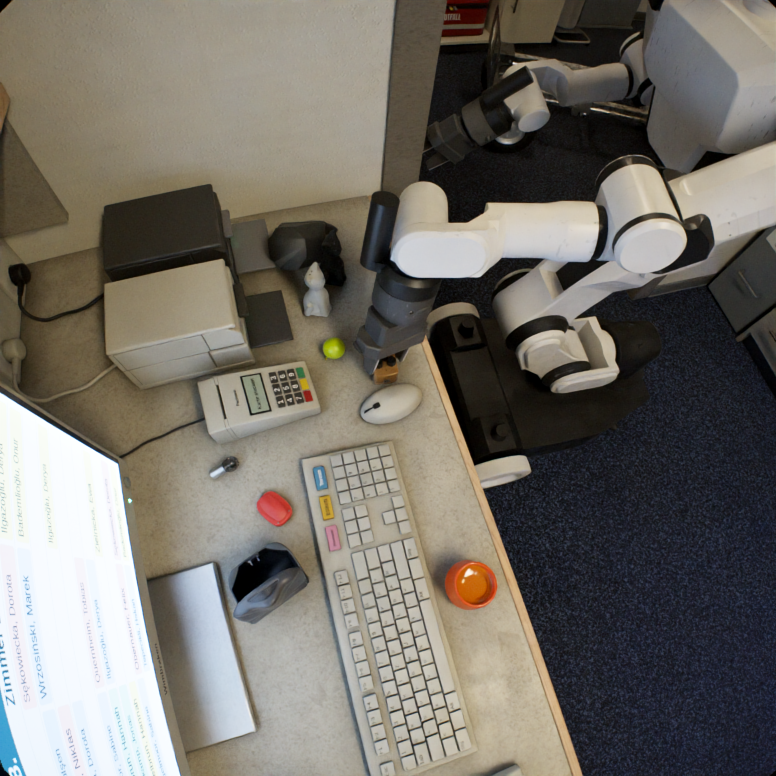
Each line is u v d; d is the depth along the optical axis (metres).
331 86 0.712
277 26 0.602
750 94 0.459
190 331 0.643
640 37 0.799
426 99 0.769
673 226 0.463
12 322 0.744
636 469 1.531
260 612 0.535
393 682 0.580
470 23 2.313
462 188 1.997
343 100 0.741
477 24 2.326
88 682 0.356
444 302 1.746
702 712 1.229
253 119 0.725
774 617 1.352
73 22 0.502
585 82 0.835
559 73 0.840
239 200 0.867
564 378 1.282
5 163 0.620
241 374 0.706
